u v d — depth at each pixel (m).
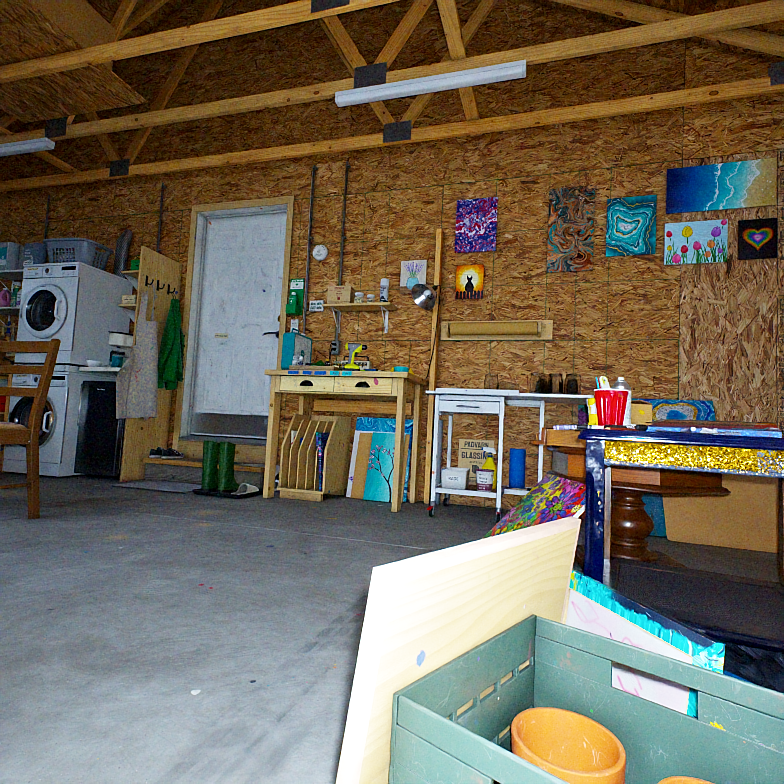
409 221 3.919
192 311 4.496
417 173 3.933
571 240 3.521
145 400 3.977
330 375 3.353
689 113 3.382
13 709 0.915
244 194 4.407
